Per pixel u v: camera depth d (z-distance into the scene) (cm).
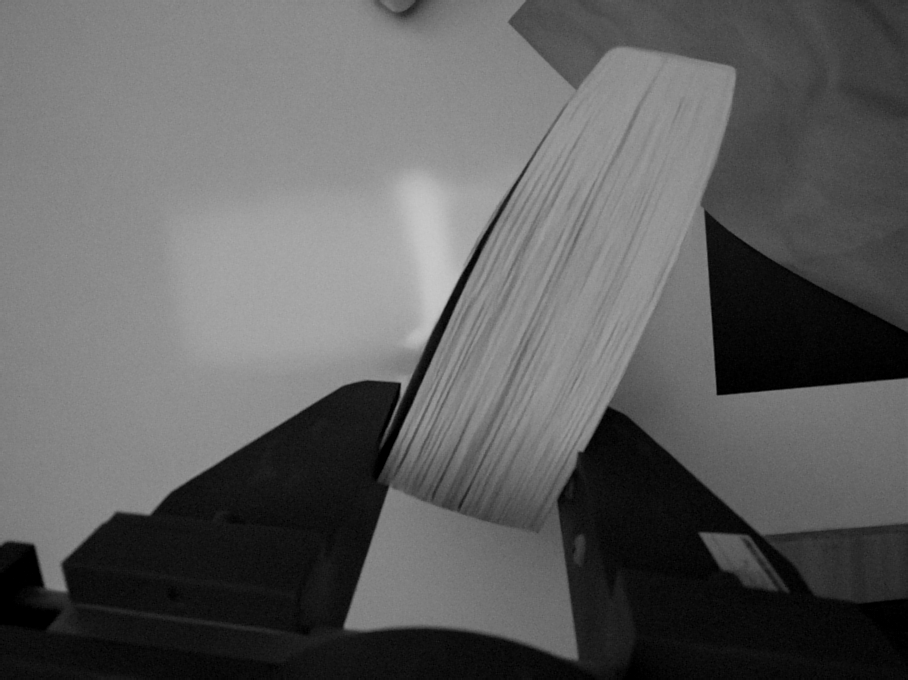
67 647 7.4
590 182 12.4
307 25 29.6
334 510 10.5
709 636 7.5
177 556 8.3
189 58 30.2
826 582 29.0
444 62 29.3
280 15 29.7
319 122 30.0
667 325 29.7
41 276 31.8
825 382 29.3
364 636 6.3
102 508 32.8
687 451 30.2
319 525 10.1
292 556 8.4
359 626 32.3
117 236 31.3
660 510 11.1
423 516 31.5
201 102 30.3
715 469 30.1
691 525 10.8
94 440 32.4
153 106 30.5
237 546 8.5
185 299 31.4
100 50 30.5
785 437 29.7
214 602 8.0
